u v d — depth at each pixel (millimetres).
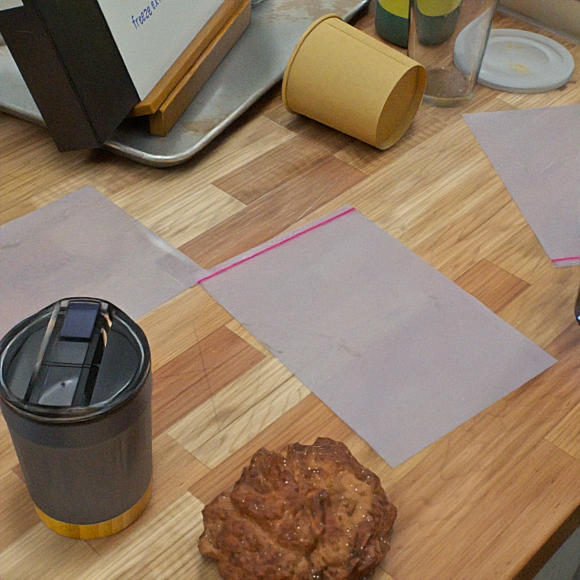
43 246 792
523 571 594
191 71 938
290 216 830
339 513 556
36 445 529
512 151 910
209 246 798
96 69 830
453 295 761
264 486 564
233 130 924
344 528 549
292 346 716
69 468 539
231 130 924
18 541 589
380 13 1045
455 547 594
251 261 785
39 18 767
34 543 588
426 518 609
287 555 531
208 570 578
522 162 897
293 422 663
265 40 1047
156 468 632
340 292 761
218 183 862
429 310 748
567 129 940
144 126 918
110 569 577
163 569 578
